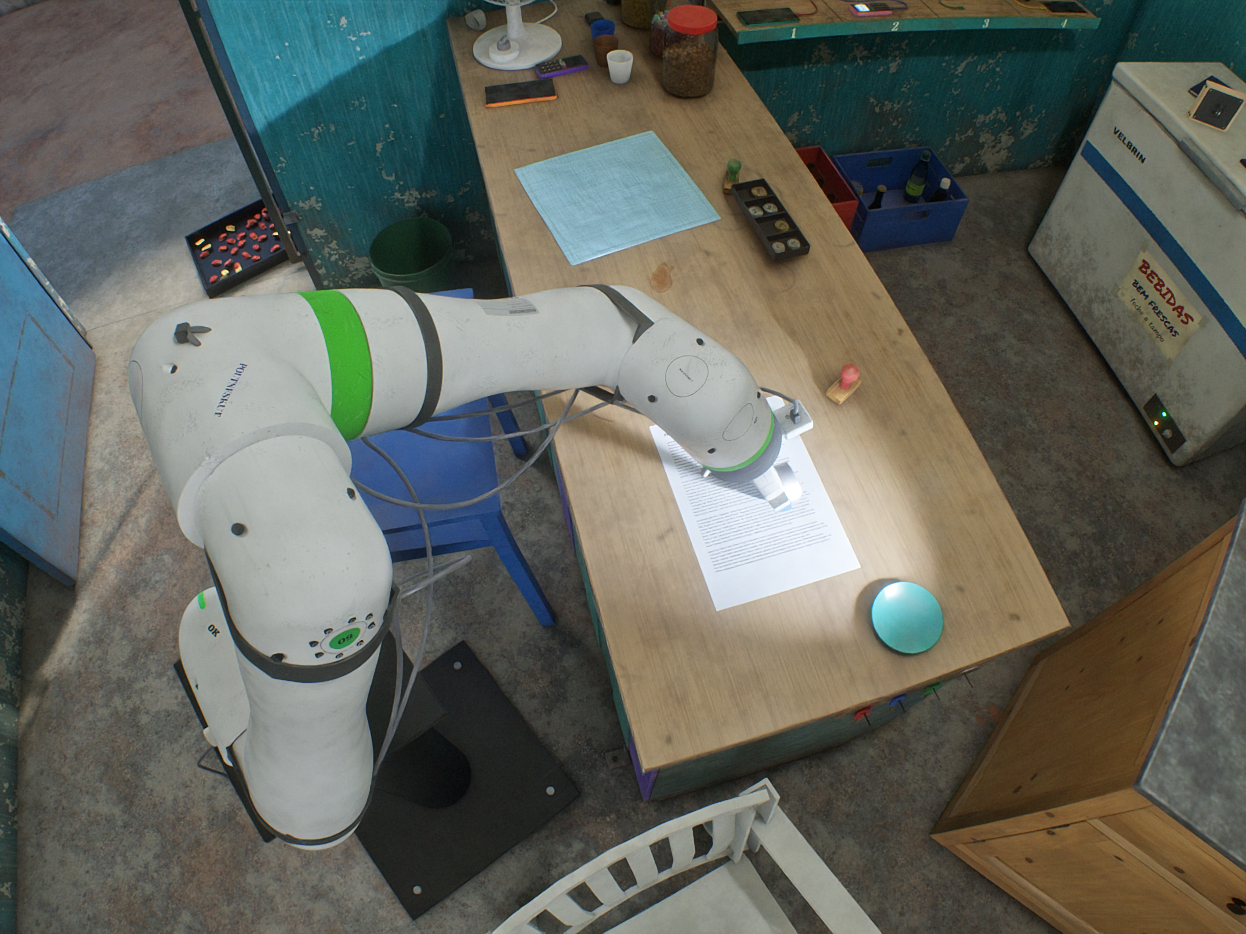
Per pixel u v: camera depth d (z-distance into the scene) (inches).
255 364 18.75
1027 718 60.66
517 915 33.28
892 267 99.34
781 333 48.02
